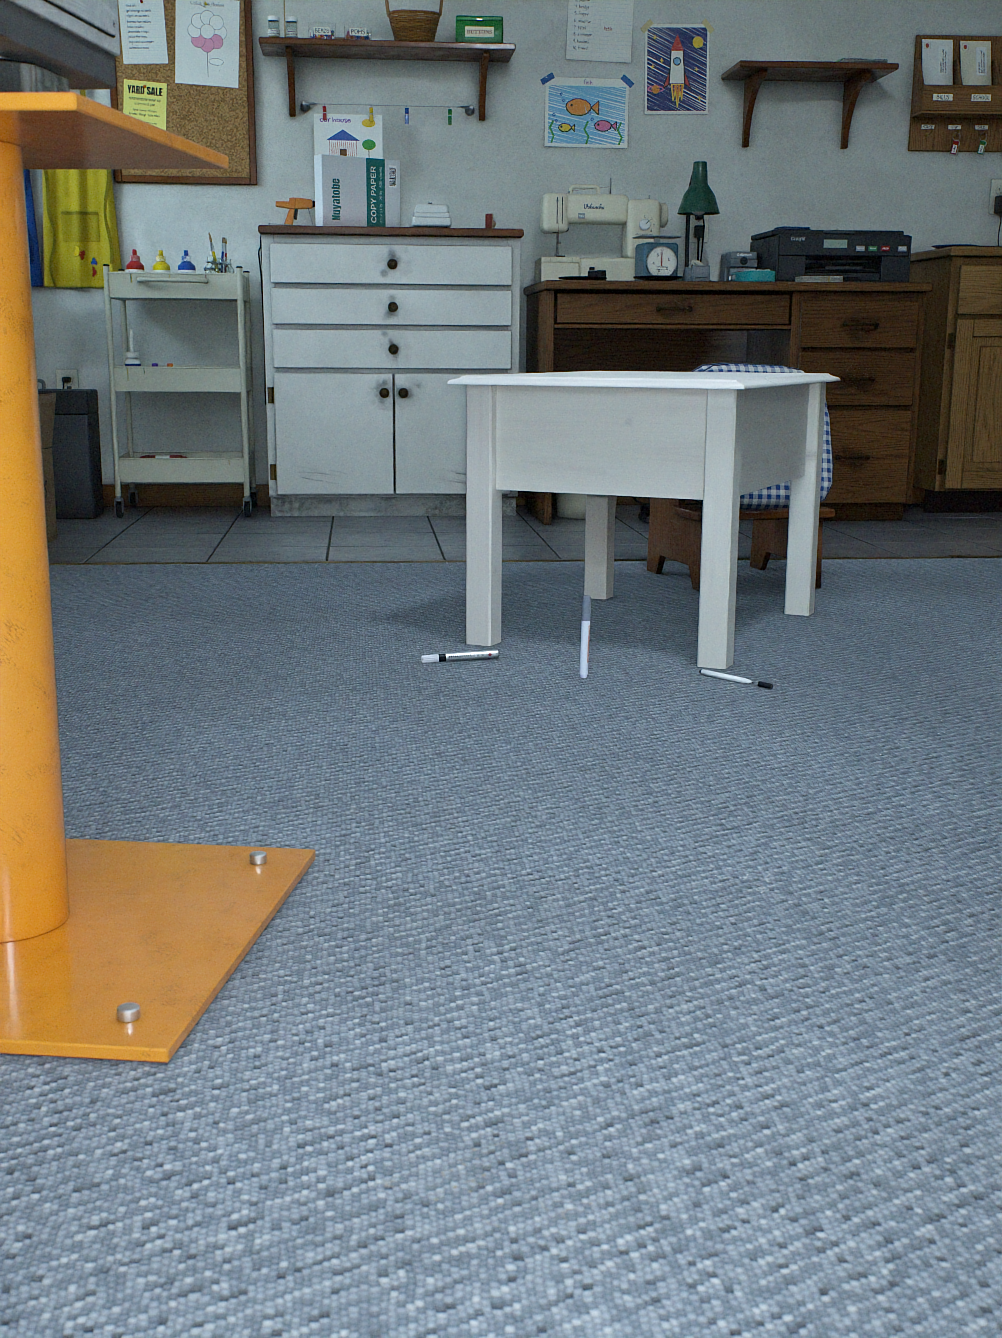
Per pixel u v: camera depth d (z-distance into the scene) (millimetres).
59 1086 1144
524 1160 1043
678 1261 930
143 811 1811
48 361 5038
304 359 4705
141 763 2017
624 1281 910
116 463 4771
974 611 3212
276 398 4723
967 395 4937
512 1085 1147
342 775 1966
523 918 1480
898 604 3294
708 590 2606
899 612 3195
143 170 4926
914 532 4571
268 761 2029
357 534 4453
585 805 1844
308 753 2070
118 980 1300
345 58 4916
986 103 5039
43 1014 1234
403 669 2608
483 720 2257
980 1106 1123
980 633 2966
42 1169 1030
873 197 5174
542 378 2649
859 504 4786
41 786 1375
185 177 4937
